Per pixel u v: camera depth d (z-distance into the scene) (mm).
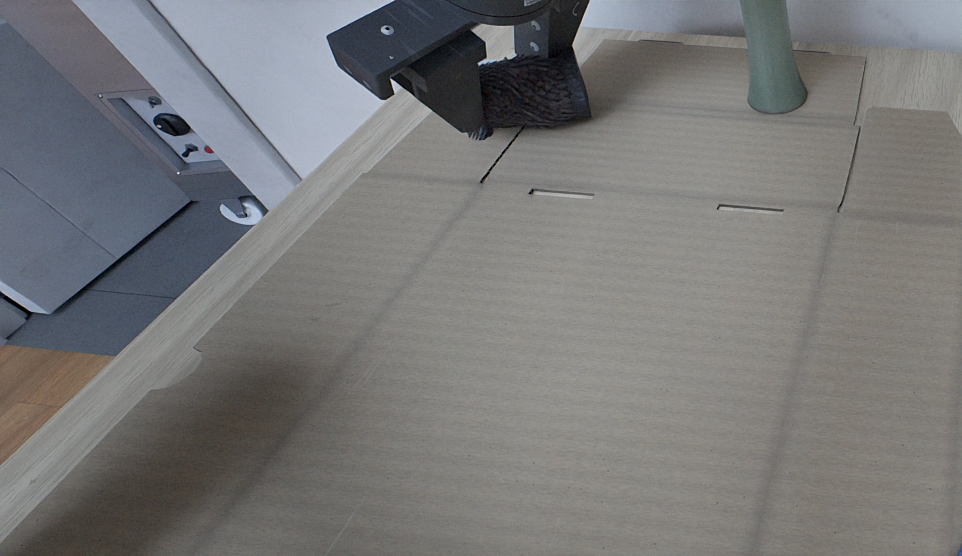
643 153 409
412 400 295
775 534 258
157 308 1244
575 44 496
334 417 289
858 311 330
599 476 273
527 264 348
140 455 276
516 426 287
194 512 261
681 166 401
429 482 270
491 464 275
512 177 393
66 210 1225
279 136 665
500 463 276
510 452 279
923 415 292
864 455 280
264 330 319
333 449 279
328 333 318
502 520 260
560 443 282
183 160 1264
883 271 348
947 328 324
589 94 449
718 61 477
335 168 401
